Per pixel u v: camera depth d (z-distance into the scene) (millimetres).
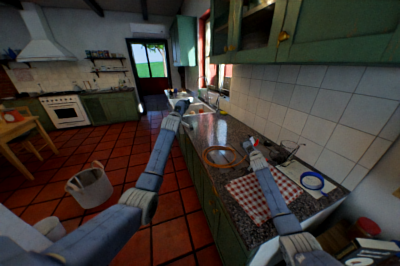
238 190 621
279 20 494
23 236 793
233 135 1137
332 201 571
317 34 395
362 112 535
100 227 243
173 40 2639
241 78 1282
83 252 190
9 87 2858
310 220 572
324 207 550
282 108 911
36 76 2968
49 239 1040
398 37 250
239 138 1090
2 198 1487
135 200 361
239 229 477
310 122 749
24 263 117
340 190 623
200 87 2558
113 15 2972
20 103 2692
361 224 514
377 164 521
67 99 2971
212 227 1059
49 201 1488
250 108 1237
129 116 3668
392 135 464
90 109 3432
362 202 585
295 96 806
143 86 7222
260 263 664
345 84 571
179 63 2428
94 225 245
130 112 3622
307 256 279
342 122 607
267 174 522
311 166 782
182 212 1421
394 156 472
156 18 3278
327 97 648
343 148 620
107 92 3174
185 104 669
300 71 749
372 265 442
